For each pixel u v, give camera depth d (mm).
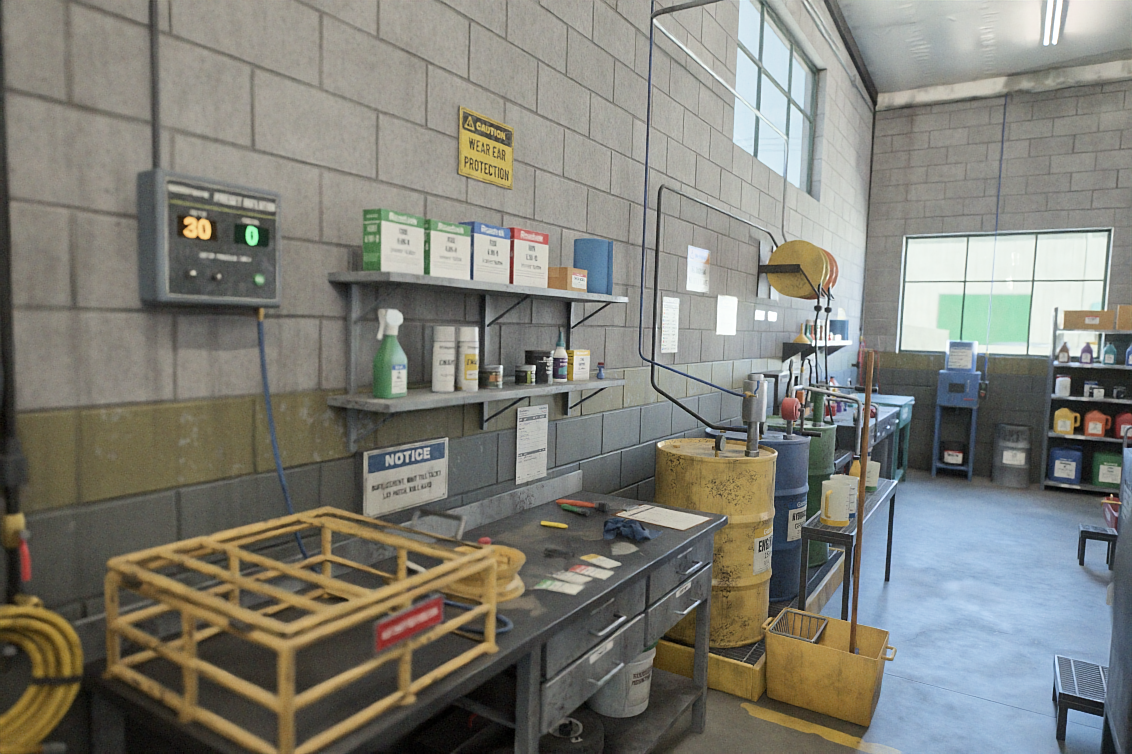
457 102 2338
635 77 3370
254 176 1740
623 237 3374
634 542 2392
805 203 6134
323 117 1899
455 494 2462
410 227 1983
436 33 2235
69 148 1402
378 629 1264
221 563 1739
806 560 3470
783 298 5757
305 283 1886
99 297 1465
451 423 2419
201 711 1255
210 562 1712
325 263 1936
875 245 8725
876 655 3163
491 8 2450
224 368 1708
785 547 3807
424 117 2216
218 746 1190
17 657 1384
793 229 5871
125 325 1512
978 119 8083
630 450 3588
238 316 1734
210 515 1703
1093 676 2980
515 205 2641
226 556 1746
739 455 3390
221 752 1178
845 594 3381
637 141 3432
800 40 5867
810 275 4962
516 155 2627
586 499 2970
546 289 2421
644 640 2287
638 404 3631
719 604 3242
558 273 2630
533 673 1749
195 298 1548
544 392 2453
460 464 2473
